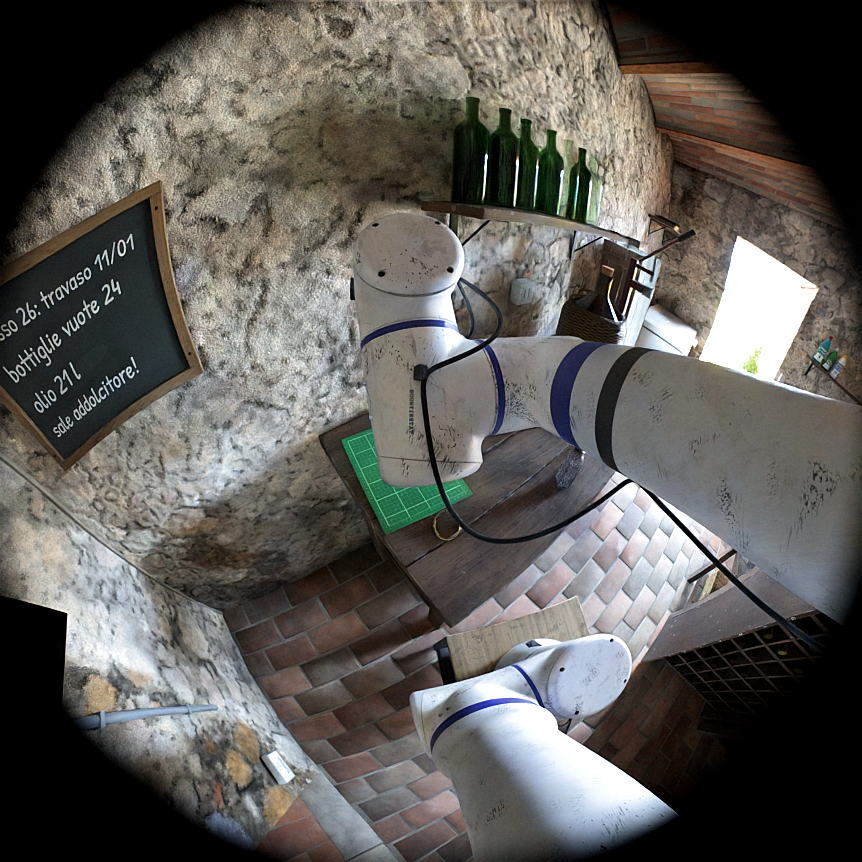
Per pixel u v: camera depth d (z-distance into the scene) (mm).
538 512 649
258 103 181
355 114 306
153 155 129
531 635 528
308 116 265
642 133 628
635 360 159
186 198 247
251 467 724
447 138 445
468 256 743
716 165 605
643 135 644
